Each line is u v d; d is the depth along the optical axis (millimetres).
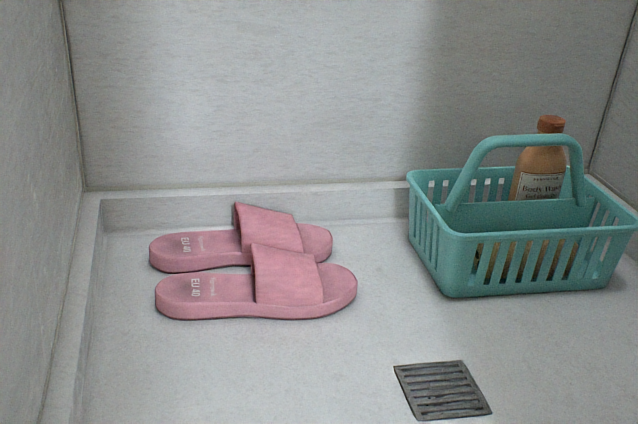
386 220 1195
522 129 1197
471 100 1149
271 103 1077
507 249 972
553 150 1059
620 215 1043
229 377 834
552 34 1124
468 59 1113
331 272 1000
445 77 1119
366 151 1153
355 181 1175
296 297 921
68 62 984
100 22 970
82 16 962
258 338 899
